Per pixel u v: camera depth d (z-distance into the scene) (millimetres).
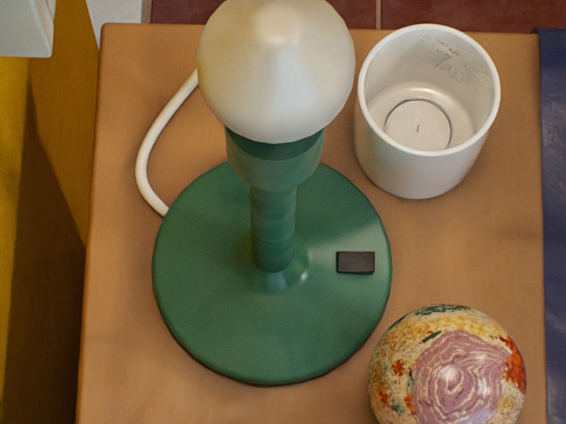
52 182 1081
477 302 881
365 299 865
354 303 863
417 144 891
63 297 1154
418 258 888
